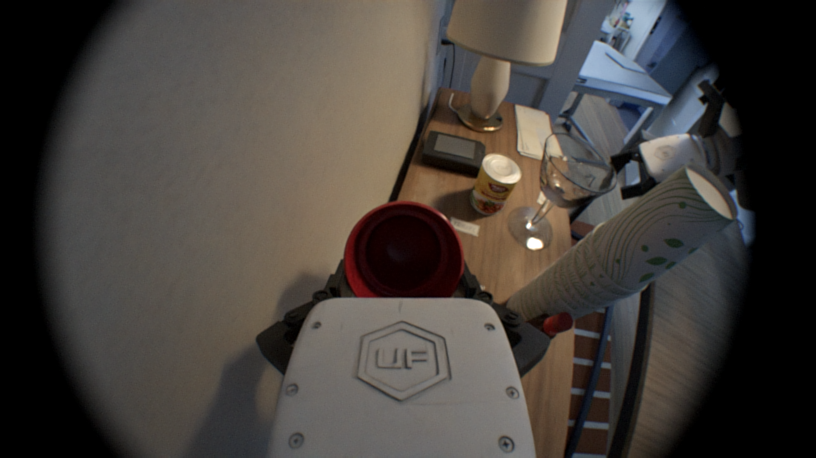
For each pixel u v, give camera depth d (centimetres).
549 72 73.5
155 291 8.9
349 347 10.0
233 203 13.1
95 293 6.2
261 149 14.2
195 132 9.4
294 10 12.4
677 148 30.8
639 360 34.1
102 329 6.5
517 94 85.4
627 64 112.7
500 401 7.5
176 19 6.5
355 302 12.8
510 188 43.1
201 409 12.3
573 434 74.3
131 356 7.8
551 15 34.4
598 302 22.0
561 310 26.7
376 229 24.1
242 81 11.0
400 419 7.0
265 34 11.1
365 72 25.7
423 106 72.4
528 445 6.1
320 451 6.1
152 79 6.7
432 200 52.1
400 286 22.9
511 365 9.0
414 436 6.5
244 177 13.4
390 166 50.2
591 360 100.2
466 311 12.0
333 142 23.5
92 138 5.3
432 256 24.7
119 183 6.6
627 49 194.7
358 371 8.8
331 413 7.2
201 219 11.0
